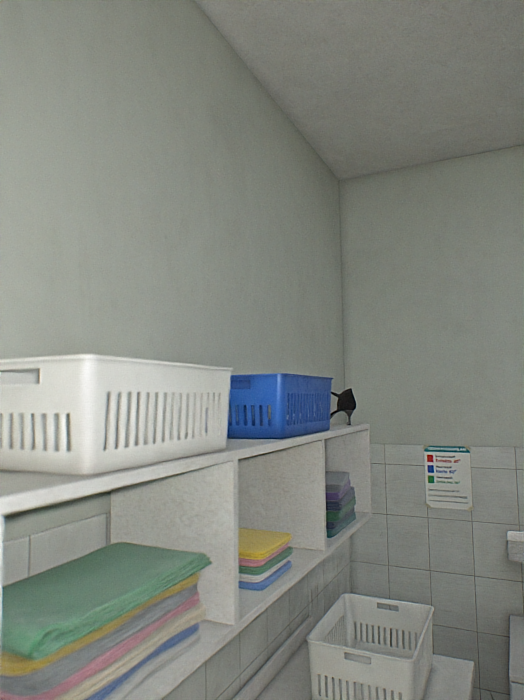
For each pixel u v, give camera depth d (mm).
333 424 1961
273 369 1974
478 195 2593
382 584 2644
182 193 1470
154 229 1344
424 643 1680
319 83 2008
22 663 617
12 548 912
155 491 1085
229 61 1772
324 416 1569
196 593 933
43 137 1030
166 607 834
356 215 2854
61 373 714
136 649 770
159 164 1377
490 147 2544
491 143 2504
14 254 956
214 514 1022
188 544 1042
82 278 1106
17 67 983
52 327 1027
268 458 1554
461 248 2609
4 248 937
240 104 1832
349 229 2865
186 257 1472
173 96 1453
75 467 700
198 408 934
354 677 1556
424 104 2162
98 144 1171
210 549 1021
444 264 2638
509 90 2070
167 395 850
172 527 1061
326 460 2022
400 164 2717
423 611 1874
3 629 629
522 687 1853
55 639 636
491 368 2510
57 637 641
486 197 2576
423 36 1753
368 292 2794
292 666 1856
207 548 1024
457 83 2019
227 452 993
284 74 1949
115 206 1212
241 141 1824
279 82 1998
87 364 700
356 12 1640
